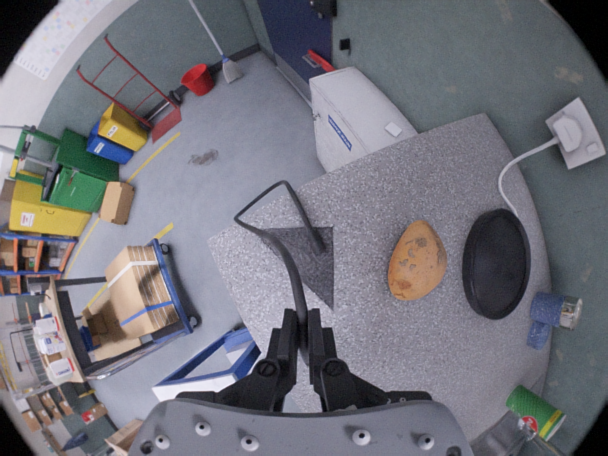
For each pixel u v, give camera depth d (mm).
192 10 572
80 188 1021
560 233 141
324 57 632
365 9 249
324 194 246
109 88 747
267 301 247
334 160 864
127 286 858
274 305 245
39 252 902
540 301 164
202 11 628
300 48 735
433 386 208
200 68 1171
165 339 1068
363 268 235
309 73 887
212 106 1324
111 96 834
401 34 249
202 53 1067
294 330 93
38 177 612
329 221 244
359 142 515
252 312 248
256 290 249
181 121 1358
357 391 61
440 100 316
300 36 632
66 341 426
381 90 498
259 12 694
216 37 966
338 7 305
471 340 206
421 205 231
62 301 532
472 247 198
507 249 193
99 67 487
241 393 61
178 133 1348
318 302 239
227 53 1205
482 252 200
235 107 1291
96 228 1459
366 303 232
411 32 222
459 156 226
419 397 53
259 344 244
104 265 1400
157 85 1109
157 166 1352
